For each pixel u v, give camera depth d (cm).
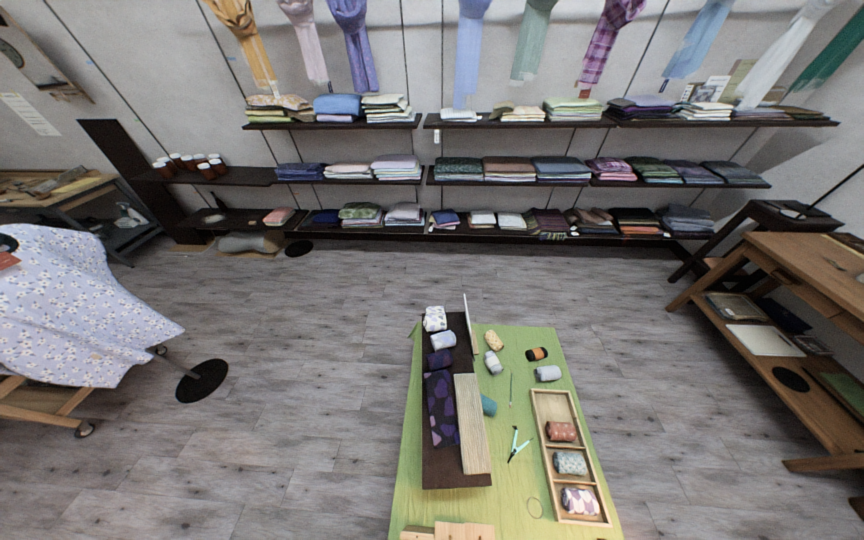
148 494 117.8
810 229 137.2
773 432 130.1
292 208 229.8
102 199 248.9
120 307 104.5
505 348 121.9
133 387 155.0
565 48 142.7
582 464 83.2
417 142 186.9
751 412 137.1
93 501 116.4
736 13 128.3
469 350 104.5
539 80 154.3
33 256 86.0
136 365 165.7
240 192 231.2
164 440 133.7
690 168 170.1
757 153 175.5
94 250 105.4
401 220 212.7
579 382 151.0
